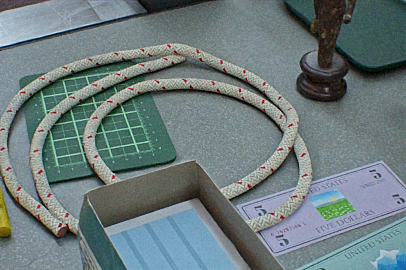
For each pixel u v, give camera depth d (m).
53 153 0.674
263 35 0.858
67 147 0.681
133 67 0.770
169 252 0.508
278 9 0.910
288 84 0.777
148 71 0.781
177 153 0.683
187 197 0.559
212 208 0.547
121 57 0.793
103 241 0.476
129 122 0.713
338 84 0.758
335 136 0.708
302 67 0.748
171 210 0.542
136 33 0.856
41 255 0.579
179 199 0.557
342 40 0.846
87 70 0.785
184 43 0.839
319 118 0.731
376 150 0.693
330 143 0.700
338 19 0.713
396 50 0.832
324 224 0.612
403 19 0.893
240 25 0.875
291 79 0.785
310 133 0.711
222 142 0.697
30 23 0.870
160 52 0.795
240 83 0.777
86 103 0.737
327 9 0.711
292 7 0.883
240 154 0.684
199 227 0.528
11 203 0.625
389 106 0.750
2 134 0.682
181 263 0.500
